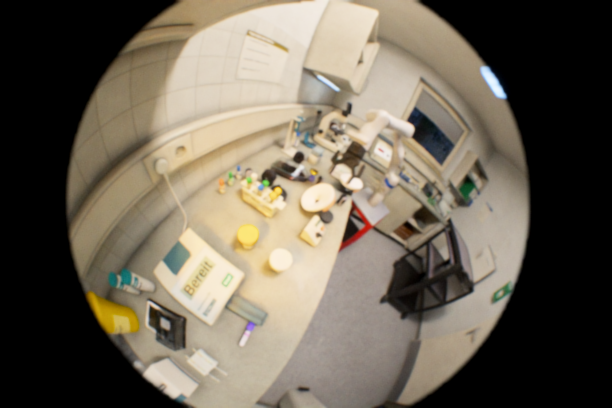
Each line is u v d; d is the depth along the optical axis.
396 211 1.476
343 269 1.343
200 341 0.153
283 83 0.543
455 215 1.233
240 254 0.371
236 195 0.511
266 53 0.310
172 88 0.153
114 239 0.113
